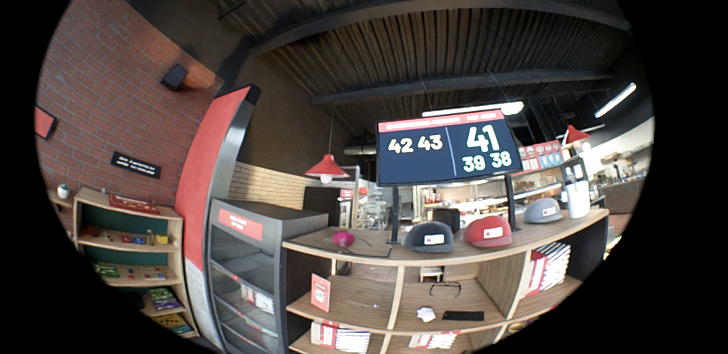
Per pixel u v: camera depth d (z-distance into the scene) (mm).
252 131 1802
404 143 718
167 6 728
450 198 4244
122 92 552
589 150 1616
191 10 985
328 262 639
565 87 1880
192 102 1148
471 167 550
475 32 1548
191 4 959
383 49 2044
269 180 1887
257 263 613
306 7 1476
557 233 154
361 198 4924
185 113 1076
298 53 2214
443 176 578
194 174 863
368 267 2104
